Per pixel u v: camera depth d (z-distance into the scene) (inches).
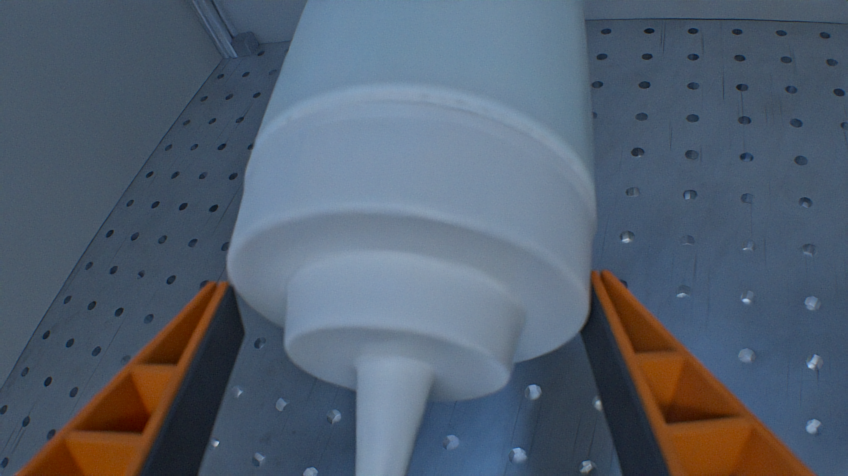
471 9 4.04
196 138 30.93
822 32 22.73
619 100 23.55
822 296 16.07
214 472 18.43
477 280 3.71
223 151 29.36
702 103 22.17
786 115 20.59
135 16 29.27
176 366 3.62
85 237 27.86
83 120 27.15
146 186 29.63
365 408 3.84
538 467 15.77
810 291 16.29
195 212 27.00
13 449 21.37
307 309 3.74
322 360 4.16
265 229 3.59
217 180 28.00
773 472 2.82
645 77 23.97
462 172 3.40
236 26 34.75
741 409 3.05
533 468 15.79
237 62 34.87
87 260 27.39
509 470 15.95
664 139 21.61
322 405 18.92
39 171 25.17
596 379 4.08
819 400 14.34
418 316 3.50
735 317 16.63
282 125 4.02
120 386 3.49
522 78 3.89
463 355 3.72
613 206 20.43
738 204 18.94
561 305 3.99
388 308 3.51
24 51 23.68
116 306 24.70
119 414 3.49
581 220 3.93
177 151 30.74
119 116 29.16
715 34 24.45
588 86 4.80
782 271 16.99
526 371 17.66
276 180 3.68
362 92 3.69
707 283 17.58
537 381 17.35
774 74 22.02
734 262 17.71
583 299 3.89
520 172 3.57
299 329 3.75
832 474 13.07
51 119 25.48
